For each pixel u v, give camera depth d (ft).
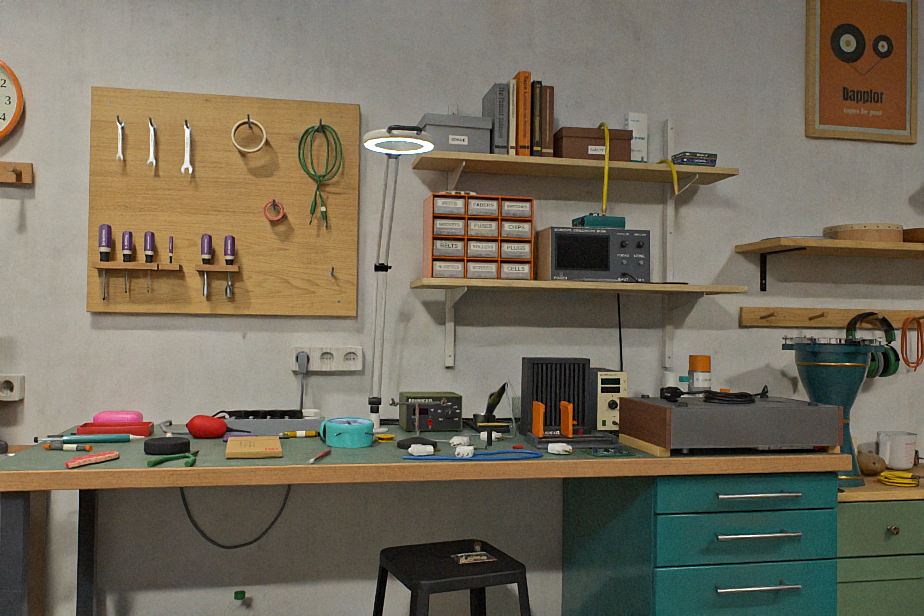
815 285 8.488
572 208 7.967
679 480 5.786
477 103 7.790
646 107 8.137
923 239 7.987
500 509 7.780
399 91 7.641
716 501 5.841
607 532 6.627
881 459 7.794
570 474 5.522
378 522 7.546
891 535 7.084
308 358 7.367
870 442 8.592
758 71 8.390
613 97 8.068
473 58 7.788
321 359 7.391
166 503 7.176
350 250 7.431
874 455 7.832
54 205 7.026
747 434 5.808
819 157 8.518
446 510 7.675
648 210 8.126
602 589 6.712
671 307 8.000
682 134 8.211
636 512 6.073
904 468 8.097
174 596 7.178
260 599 7.325
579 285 7.055
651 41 8.157
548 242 7.361
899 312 8.609
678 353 8.169
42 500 6.824
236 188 7.237
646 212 8.121
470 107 7.776
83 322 7.060
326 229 7.330
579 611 7.240
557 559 7.887
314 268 7.364
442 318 7.693
